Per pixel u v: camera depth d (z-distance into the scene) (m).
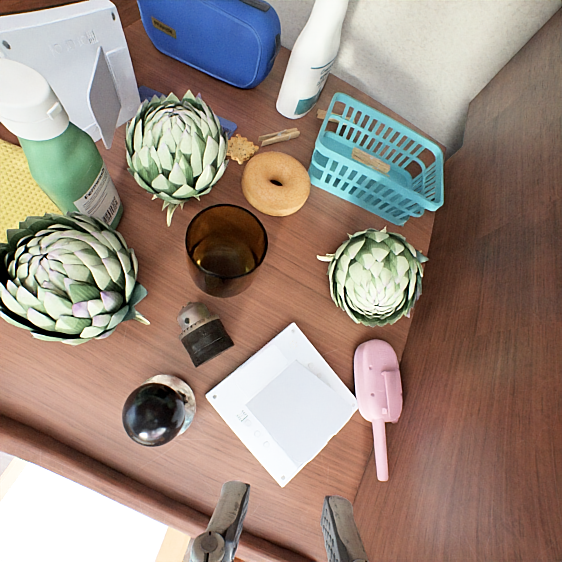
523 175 0.292
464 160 0.447
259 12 0.336
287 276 0.348
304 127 0.444
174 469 0.249
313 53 0.336
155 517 0.215
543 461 0.156
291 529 0.257
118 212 0.300
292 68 0.361
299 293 0.345
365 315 0.306
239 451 0.271
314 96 0.418
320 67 0.357
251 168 0.338
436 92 0.546
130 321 0.283
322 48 0.335
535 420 0.169
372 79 0.557
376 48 0.506
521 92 0.382
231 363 0.298
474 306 0.274
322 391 0.269
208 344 0.257
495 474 0.174
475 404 0.215
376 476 0.274
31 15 0.225
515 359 0.202
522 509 0.154
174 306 0.301
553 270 0.207
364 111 0.391
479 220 0.333
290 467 0.264
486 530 0.164
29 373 0.241
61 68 0.254
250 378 0.281
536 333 0.196
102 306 0.187
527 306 0.214
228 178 0.372
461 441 0.208
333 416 0.248
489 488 0.173
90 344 0.264
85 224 0.182
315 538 0.259
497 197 0.318
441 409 0.246
